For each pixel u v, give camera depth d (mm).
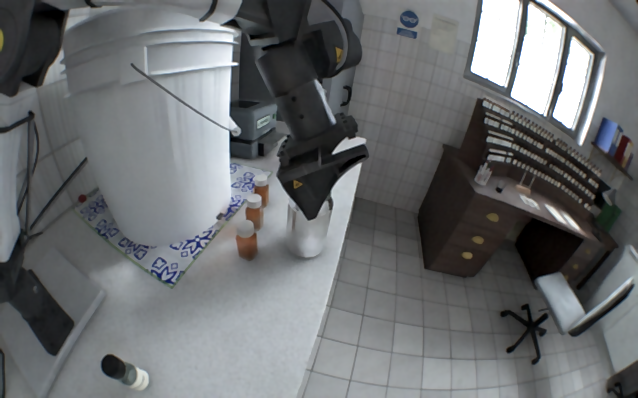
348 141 825
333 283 1329
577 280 1273
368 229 1787
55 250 223
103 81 152
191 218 330
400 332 1068
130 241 312
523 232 1671
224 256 332
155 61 176
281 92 214
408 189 1946
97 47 125
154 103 203
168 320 225
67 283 191
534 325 849
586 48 593
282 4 144
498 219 1039
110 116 179
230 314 255
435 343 997
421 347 983
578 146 1038
